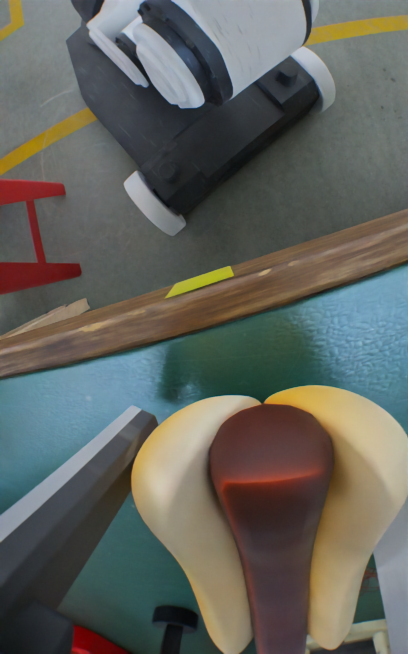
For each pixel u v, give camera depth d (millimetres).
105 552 109
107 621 138
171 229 685
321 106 622
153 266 855
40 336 92
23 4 739
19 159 840
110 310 99
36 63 779
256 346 80
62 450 96
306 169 768
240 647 56
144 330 83
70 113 800
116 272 870
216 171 610
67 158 826
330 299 76
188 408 57
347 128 734
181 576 107
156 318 82
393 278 73
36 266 676
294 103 561
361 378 79
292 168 771
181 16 184
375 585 100
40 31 756
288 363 80
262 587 53
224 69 221
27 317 934
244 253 824
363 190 760
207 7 175
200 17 180
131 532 102
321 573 54
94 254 867
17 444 99
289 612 53
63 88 788
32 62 779
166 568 107
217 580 53
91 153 816
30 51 772
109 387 88
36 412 94
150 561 106
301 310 77
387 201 757
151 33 202
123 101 620
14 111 814
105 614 134
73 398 90
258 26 199
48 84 789
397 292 74
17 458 101
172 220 663
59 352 87
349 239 77
